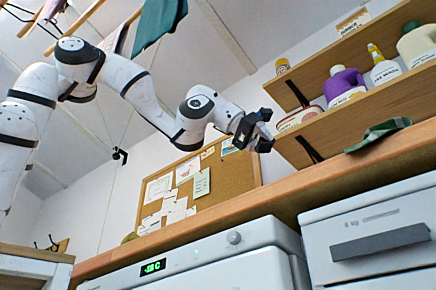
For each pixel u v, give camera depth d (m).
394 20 1.253
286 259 0.557
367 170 0.538
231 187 1.564
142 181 2.083
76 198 2.617
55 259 0.580
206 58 1.950
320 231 0.552
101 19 1.926
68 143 2.552
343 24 1.480
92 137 2.446
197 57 1.956
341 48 1.336
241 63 1.909
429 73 1.020
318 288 0.518
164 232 0.752
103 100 2.257
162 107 2.182
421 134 0.497
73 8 1.897
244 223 0.675
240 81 1.985
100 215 2.250
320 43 1.700
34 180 2.878
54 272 0.570
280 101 1.540
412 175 0.546
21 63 2.199
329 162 0.568
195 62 1.976
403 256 0.462
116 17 1.903
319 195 0.594
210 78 2.021
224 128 1.039
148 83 1.086
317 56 1.362
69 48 1.006
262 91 1.804
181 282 0.635
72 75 1.048
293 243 0.602
